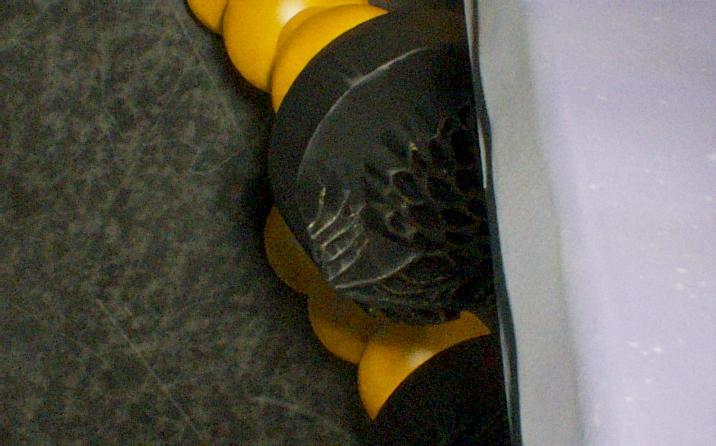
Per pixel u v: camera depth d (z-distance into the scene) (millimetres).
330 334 257
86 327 279
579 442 82
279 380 296
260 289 287
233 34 233
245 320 289
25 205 267
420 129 193
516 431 95
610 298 87
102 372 284
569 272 92
